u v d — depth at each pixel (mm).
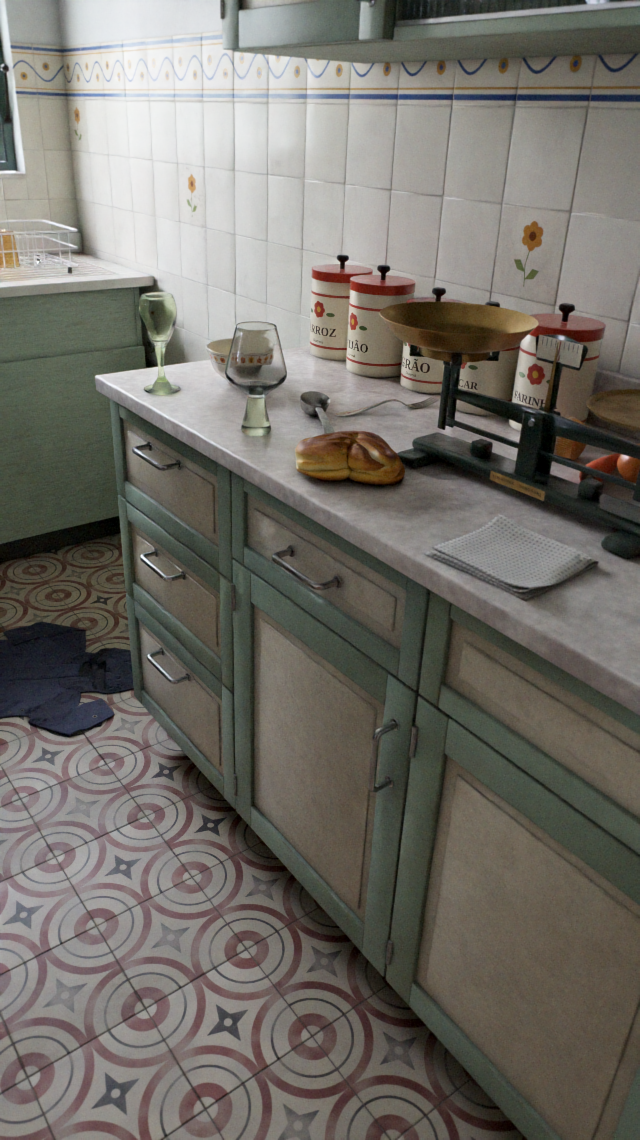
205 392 1516
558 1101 1060
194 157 2248
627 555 976
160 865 1678
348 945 1530
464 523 1054
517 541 999
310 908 1599
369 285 1567
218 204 2213
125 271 2645
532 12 1010
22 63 2659
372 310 1586
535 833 970
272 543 1273
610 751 841
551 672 873
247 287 2205
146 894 1615
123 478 1670
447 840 1107
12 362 2470
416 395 1546
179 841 1735
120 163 2590
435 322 1236
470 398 1170
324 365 1713
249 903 1604
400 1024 1400
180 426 1355
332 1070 1328
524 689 917
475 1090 1308
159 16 2214
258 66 1934
